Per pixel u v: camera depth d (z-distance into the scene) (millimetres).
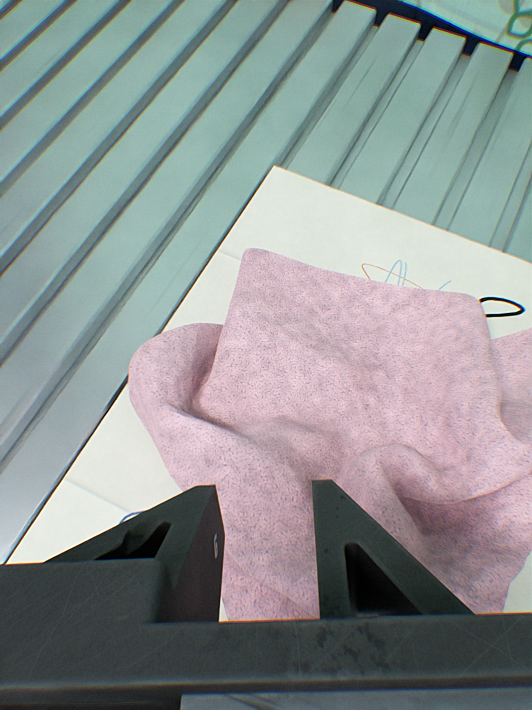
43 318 323
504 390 304
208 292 332
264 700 66
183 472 261
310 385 296
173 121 394
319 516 115
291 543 248
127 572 77
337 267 342
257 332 299
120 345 316
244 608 246
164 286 334
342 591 101
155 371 269
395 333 319
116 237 349
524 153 388
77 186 382
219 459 252
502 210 365
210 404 290
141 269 351
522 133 396
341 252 347
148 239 349
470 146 393
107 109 398
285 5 473
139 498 279
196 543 100
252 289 314
